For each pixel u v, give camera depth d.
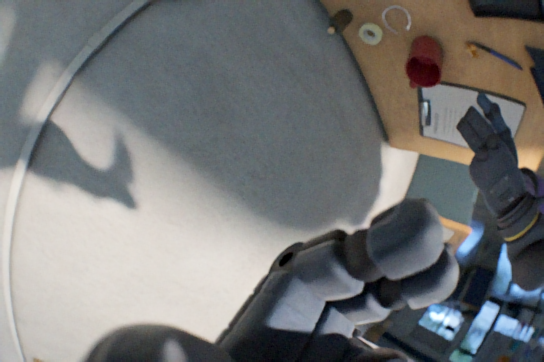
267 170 0.381
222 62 0.279
